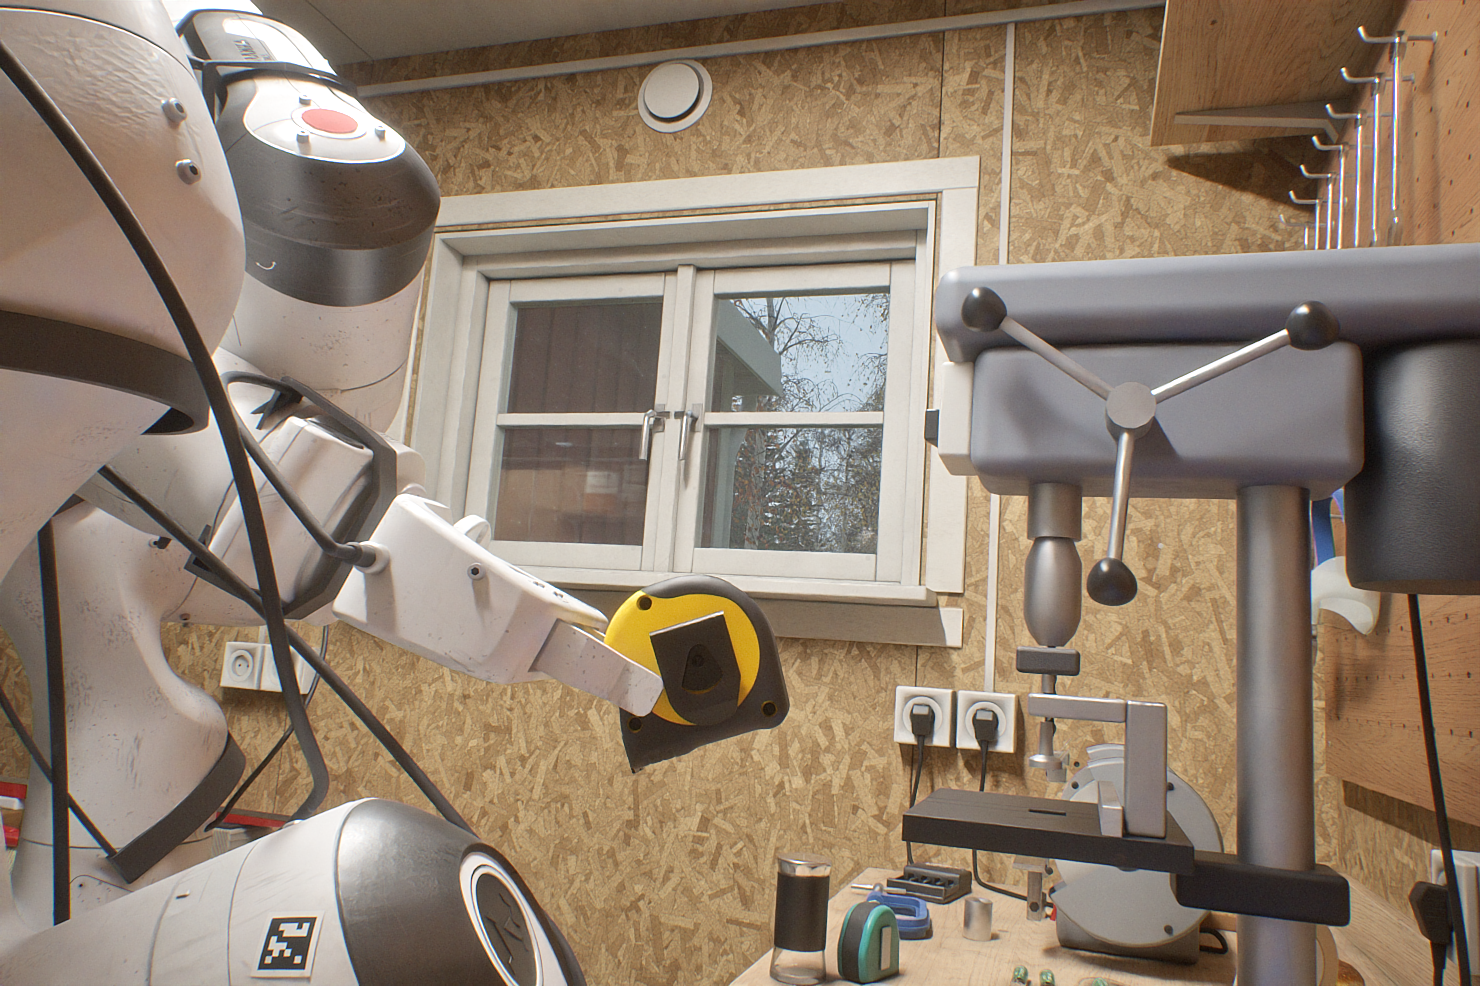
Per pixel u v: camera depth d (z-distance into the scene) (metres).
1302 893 0.695
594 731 1.854
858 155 1.886
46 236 0.257
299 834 0.269
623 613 0.451
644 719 0.442
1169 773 1.118
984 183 1.808
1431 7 1.055
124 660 0.653
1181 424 0.743
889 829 1.676
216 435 0.441
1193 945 1.163
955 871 1.466
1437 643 0.999
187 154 0.290
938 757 1.672
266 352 0.492
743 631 0.445
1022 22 1.836
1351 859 1.415
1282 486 0.746
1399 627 1.120
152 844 0.658
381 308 0.495
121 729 0.654
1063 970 1.109
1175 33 1.392
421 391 2.087
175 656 2.154
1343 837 1.460
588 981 1.782
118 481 0.352
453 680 1.954
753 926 1.715
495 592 0.371
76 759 0.648
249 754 2.061
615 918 1.786
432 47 2.197
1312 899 0.693
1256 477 0.732
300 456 0.392
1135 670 1.607
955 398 0.809
